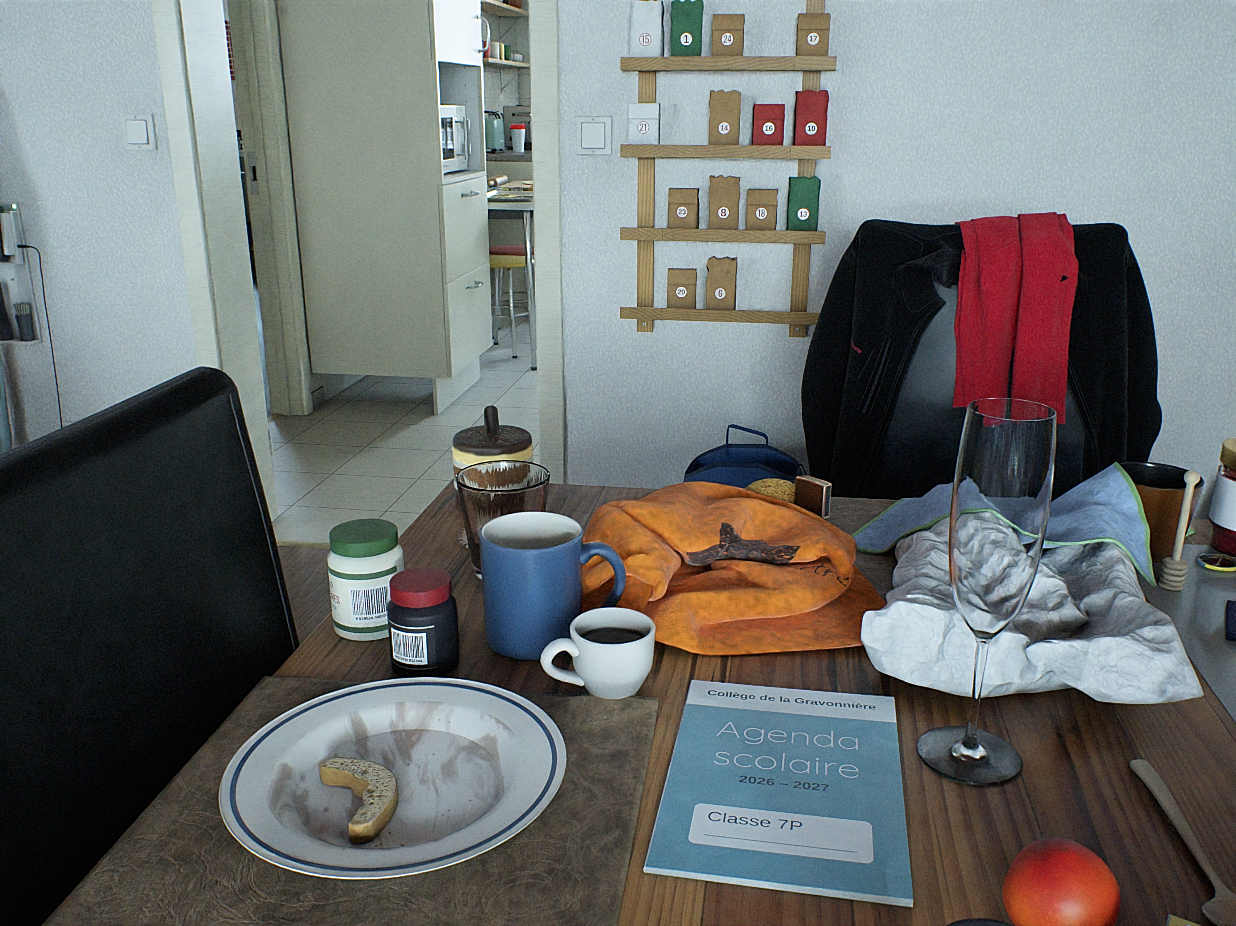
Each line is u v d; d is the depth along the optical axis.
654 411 2.700
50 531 0.659
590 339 2.666
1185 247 2.392
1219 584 0.972
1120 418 1.850
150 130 2.654
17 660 0.617
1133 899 0.587
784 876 0.596
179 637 0.751
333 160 3.984
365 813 0.623
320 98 3.918
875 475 1.942
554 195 2.551
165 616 0.741
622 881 0.597
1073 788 0.683
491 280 6.178
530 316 4.881
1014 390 1.838
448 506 1.155
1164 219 2.380
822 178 2.462
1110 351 1.834
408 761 0.694
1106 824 0.649
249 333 2.967
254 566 0.833
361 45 3.836
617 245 2.581
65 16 2.606
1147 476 1.052
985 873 0.607
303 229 4.086
